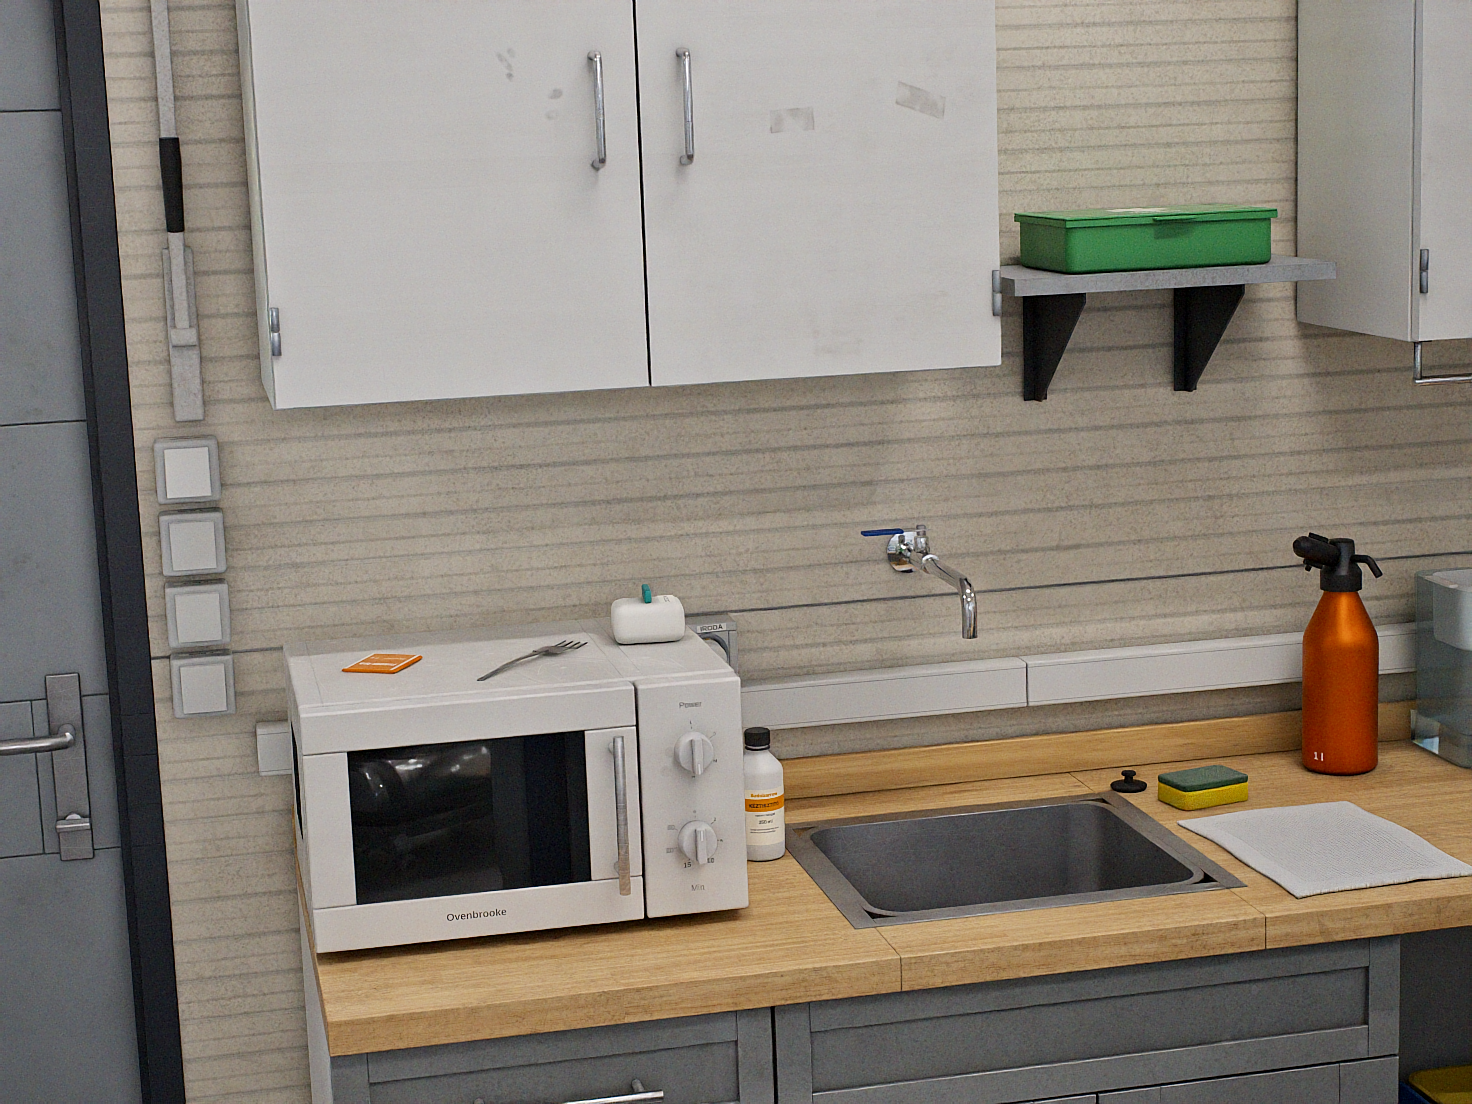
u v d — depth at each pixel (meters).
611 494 3.075
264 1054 3.094
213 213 2.916
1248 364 3.232
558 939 2.670
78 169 2.870
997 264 2.790
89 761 3.038
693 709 2.654
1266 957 2.702
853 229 2.747
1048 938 2.618
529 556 3.064
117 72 2.866
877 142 2.737
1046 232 2.997
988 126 2.762
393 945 2.670
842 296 2.757
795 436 3.114
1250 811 3.025
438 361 2.671
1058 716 3.253
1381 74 2.953
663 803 2.664
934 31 2.731
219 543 2.933
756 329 2.741
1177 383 3.205
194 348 2.914
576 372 2.705
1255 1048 2.717
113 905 3.073
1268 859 2.840
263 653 3.012
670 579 3.109
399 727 2.588
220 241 2.922
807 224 2.735
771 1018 2.609
